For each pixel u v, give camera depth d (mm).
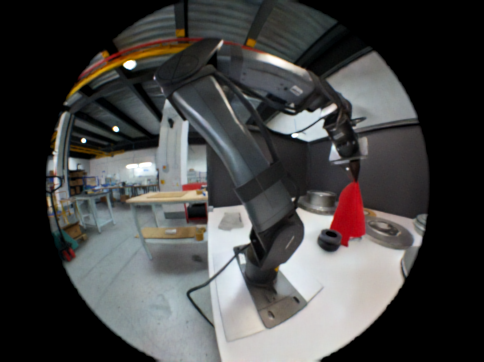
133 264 593
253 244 145
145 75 1248
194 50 52
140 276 498
